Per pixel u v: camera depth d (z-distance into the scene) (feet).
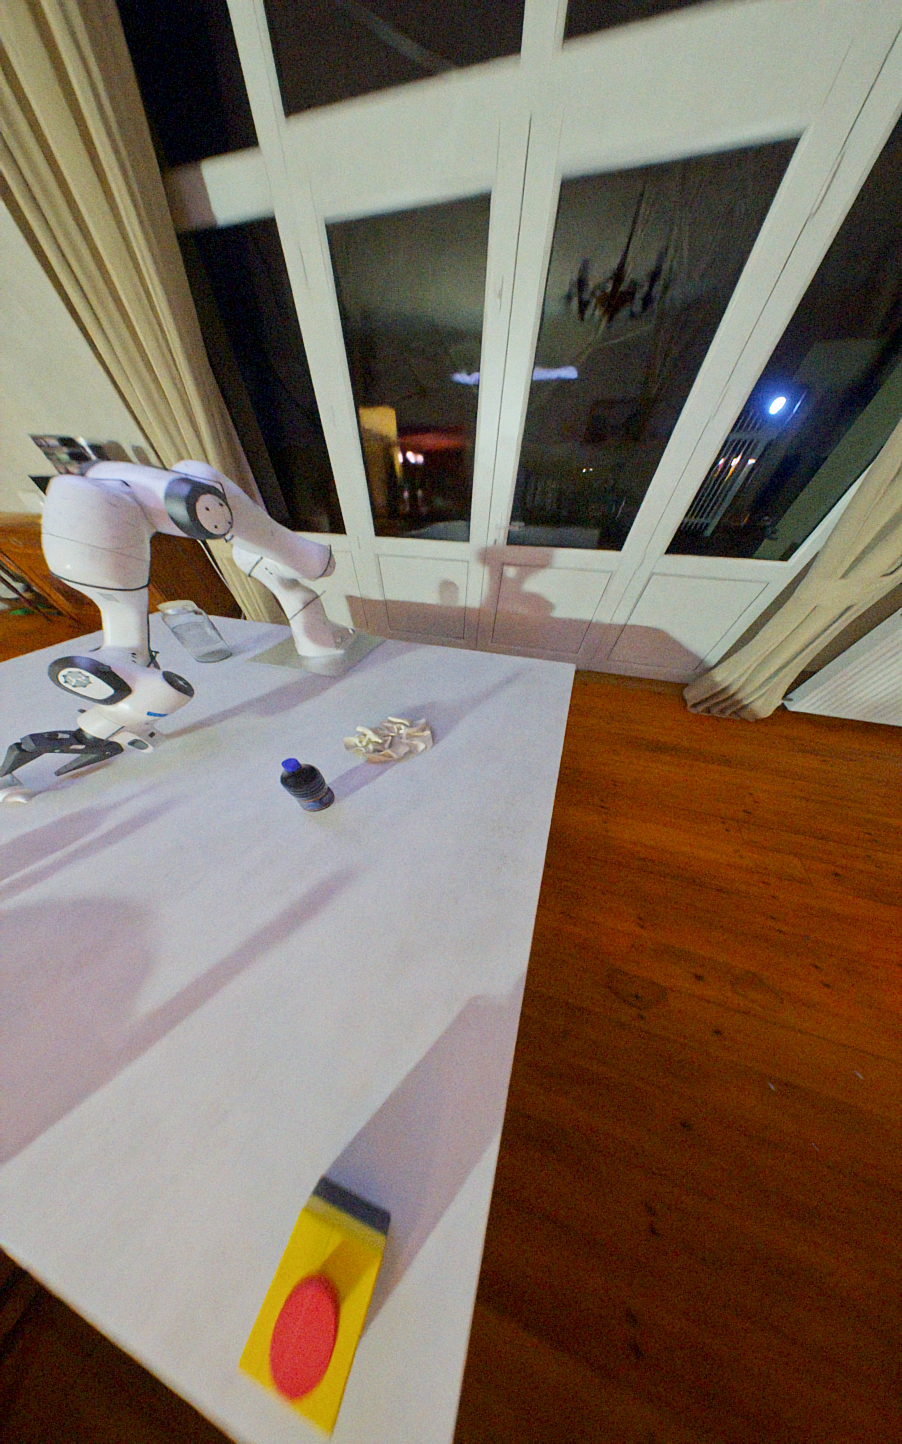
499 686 3.050
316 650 3.371
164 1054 1.132
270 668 3.297
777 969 3.005
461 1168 0.951
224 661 3.409
